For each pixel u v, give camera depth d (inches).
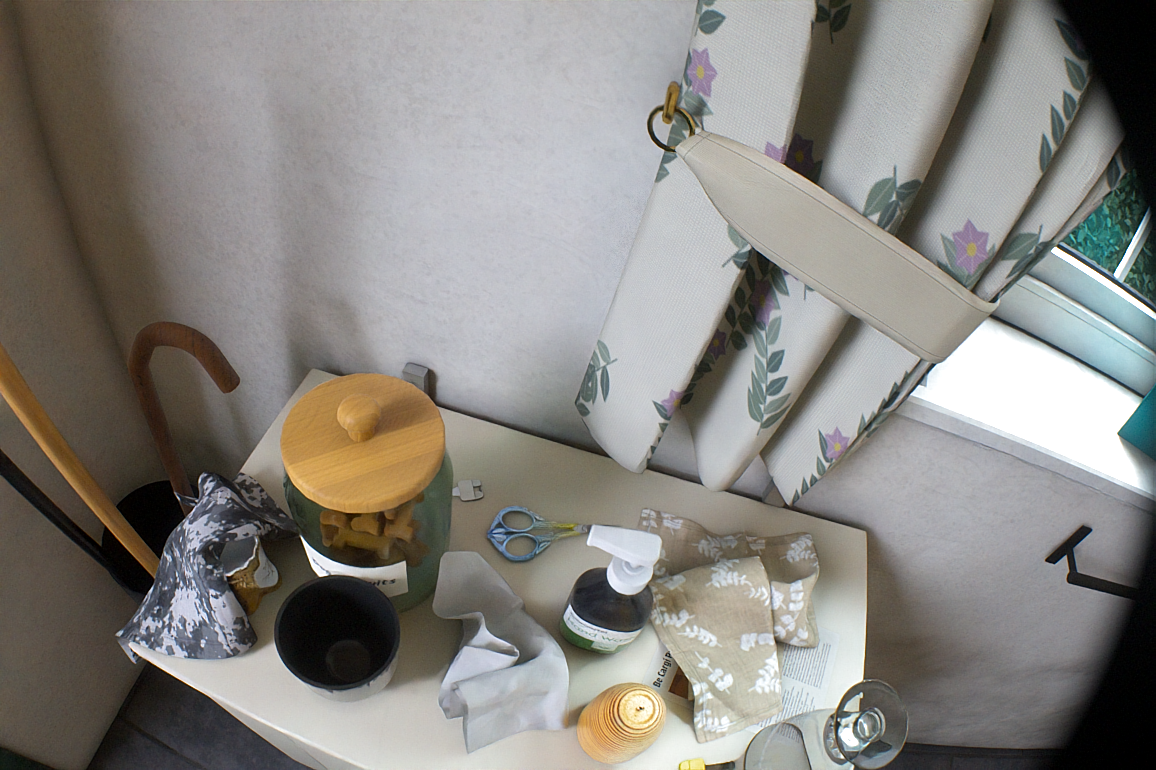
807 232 11.98
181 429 39.07
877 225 11.06
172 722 41.10
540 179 18.27
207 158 21.96
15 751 28.74
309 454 15.76
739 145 11.98
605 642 18.26
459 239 20.93
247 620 18.38
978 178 9.95
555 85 15.95
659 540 15.59
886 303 12.14
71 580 34.12
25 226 24.96
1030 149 8.16
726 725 17.24
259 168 21.55
